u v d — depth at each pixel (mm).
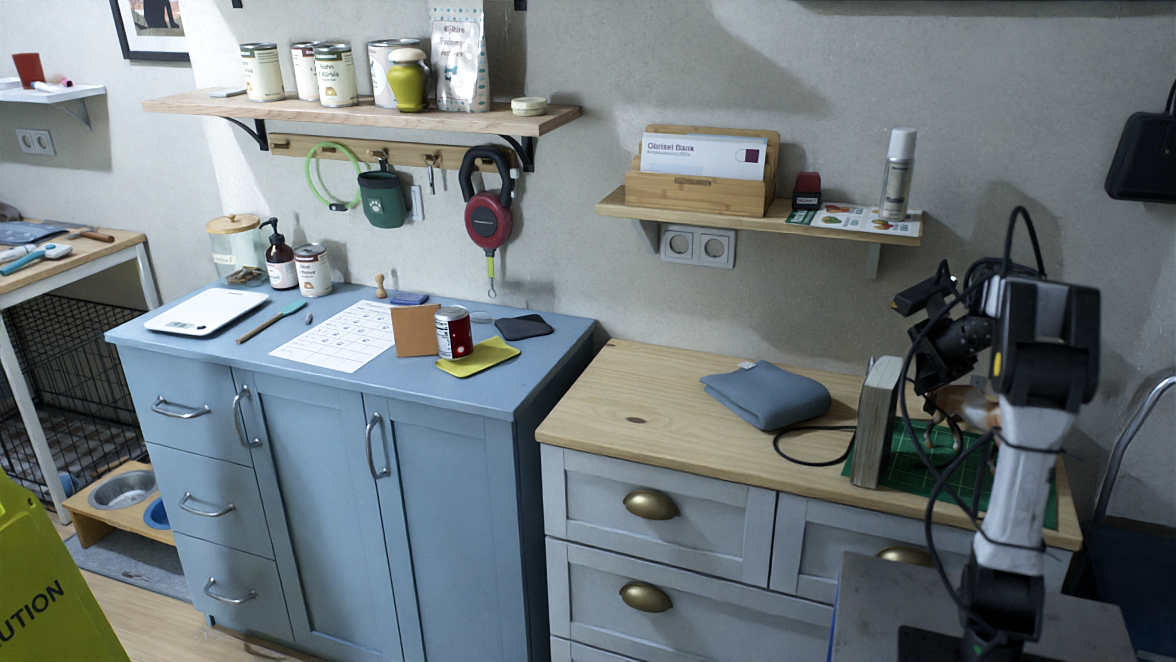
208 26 1793
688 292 1630
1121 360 1385
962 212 1382
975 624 921
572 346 1616
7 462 2755
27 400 2303
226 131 1895
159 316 1737
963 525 1180
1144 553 1342
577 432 1396
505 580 1582
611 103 1529
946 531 1200
